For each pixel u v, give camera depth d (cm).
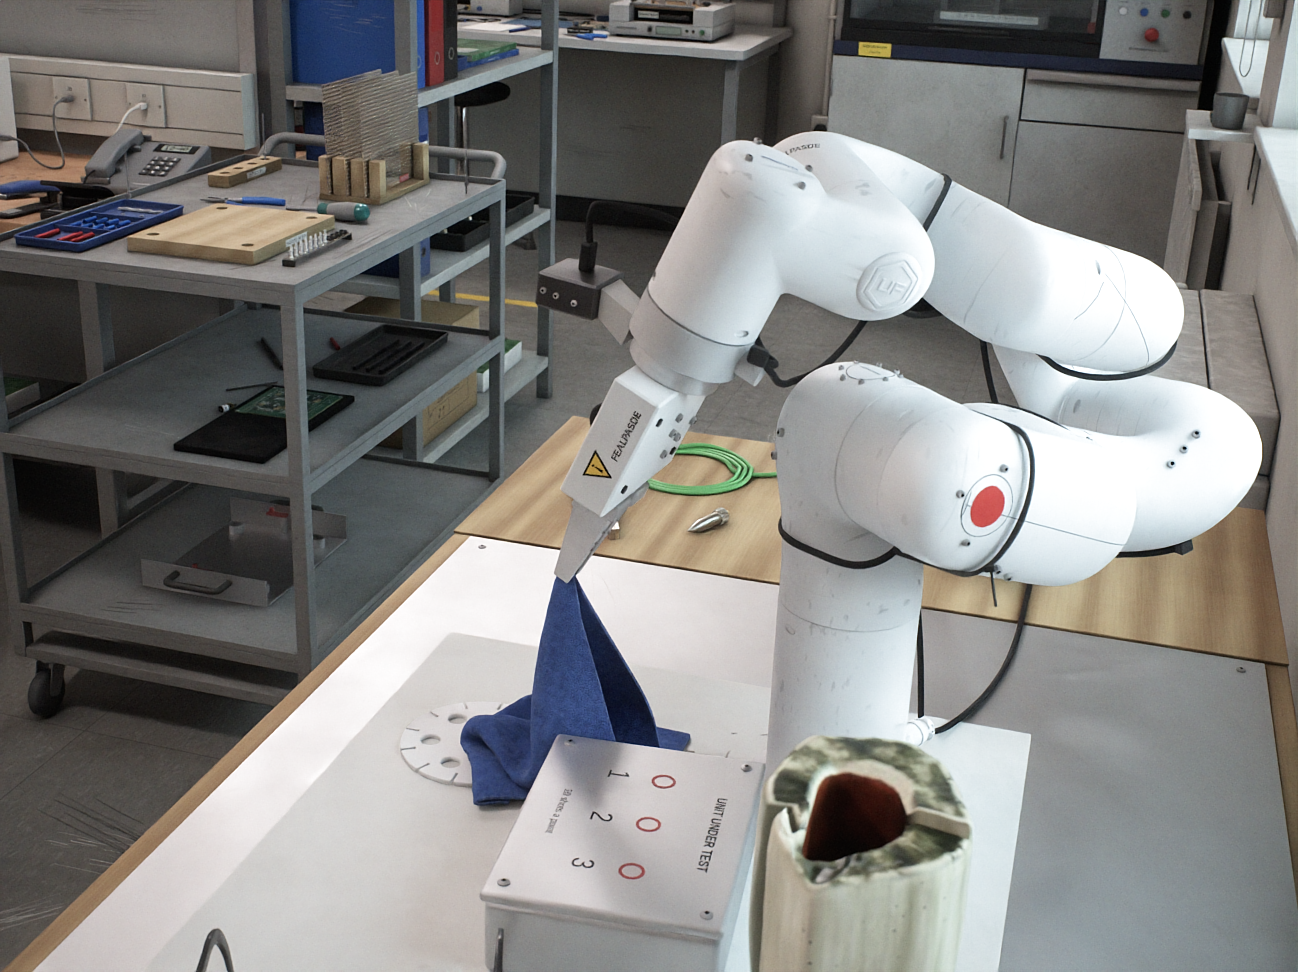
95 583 276.5
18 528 262.9
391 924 98.6
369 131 283.7
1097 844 109.4
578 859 95.7
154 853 104.7
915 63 493.6
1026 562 98.2
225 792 111.5
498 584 143.9
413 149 301.2
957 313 108.5
